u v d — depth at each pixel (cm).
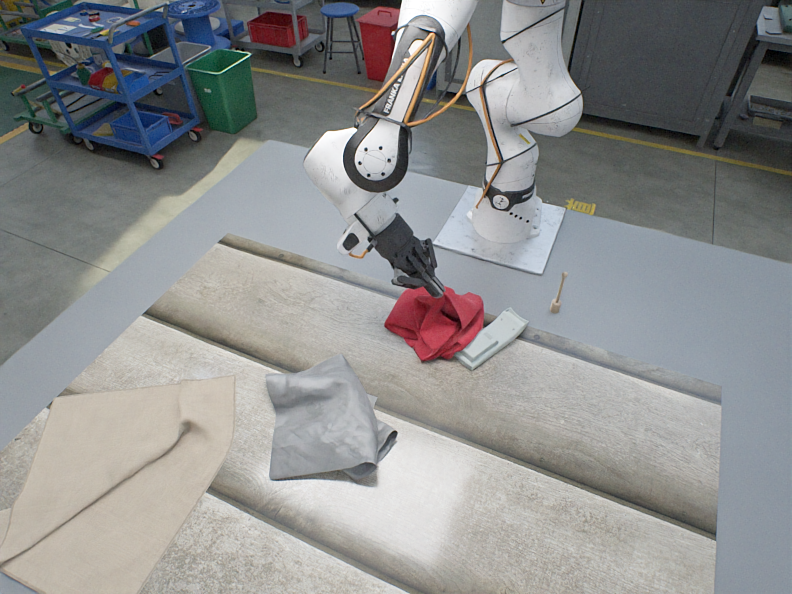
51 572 74.4
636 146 326.8
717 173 304.2
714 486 81.7
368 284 115.5
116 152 335.4
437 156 322.3
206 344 104.4
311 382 91.7
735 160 313.8
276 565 75.0
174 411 93.5
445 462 85.8
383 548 76.5
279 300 112.6
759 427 89.0
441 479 83.8
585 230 127.6
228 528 78.9
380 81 400.4
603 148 325.7
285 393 91.1
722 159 314.8
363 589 72.6
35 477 84.8
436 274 117.7
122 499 82.1
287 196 140.3
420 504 81.0
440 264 120.0
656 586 71.8
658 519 78.3
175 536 78.0
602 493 81.5
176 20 472.1
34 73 432.0
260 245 125.7
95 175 316.6
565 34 312.3
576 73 325.0
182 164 322.7
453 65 356.3
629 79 313.8
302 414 91.2
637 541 76.2
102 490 82.0
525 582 72.8
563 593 71.6
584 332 105.0
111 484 82.6
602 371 97.8
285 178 146.4
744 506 79.5
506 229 121.3
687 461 84.8
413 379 97.5
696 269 117.2
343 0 546.5
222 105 330.9
